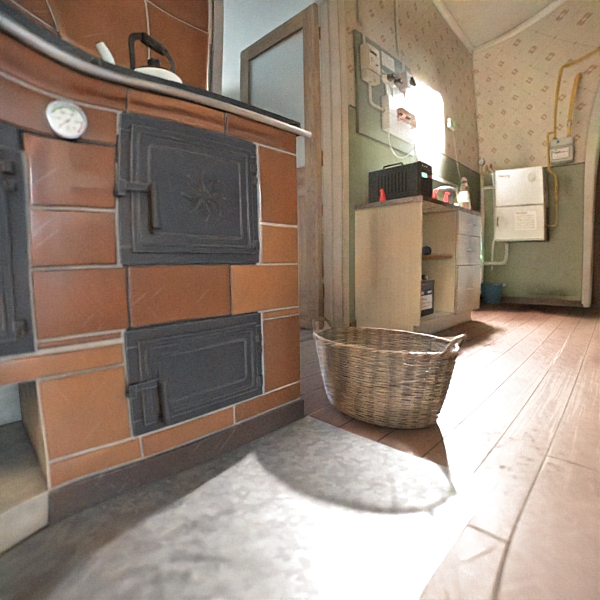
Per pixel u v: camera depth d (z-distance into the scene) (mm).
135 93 612
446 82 3105
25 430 754
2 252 481
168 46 1063
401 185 1987
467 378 1286
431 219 2286
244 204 796
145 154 632
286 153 892
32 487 559
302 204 2253
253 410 856
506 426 885
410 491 644
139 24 998
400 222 1932
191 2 1109
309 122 2138
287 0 2900
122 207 617
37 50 511
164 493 640
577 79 2982
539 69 3216
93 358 594
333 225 2126
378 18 2282
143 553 485
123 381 633
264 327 868
